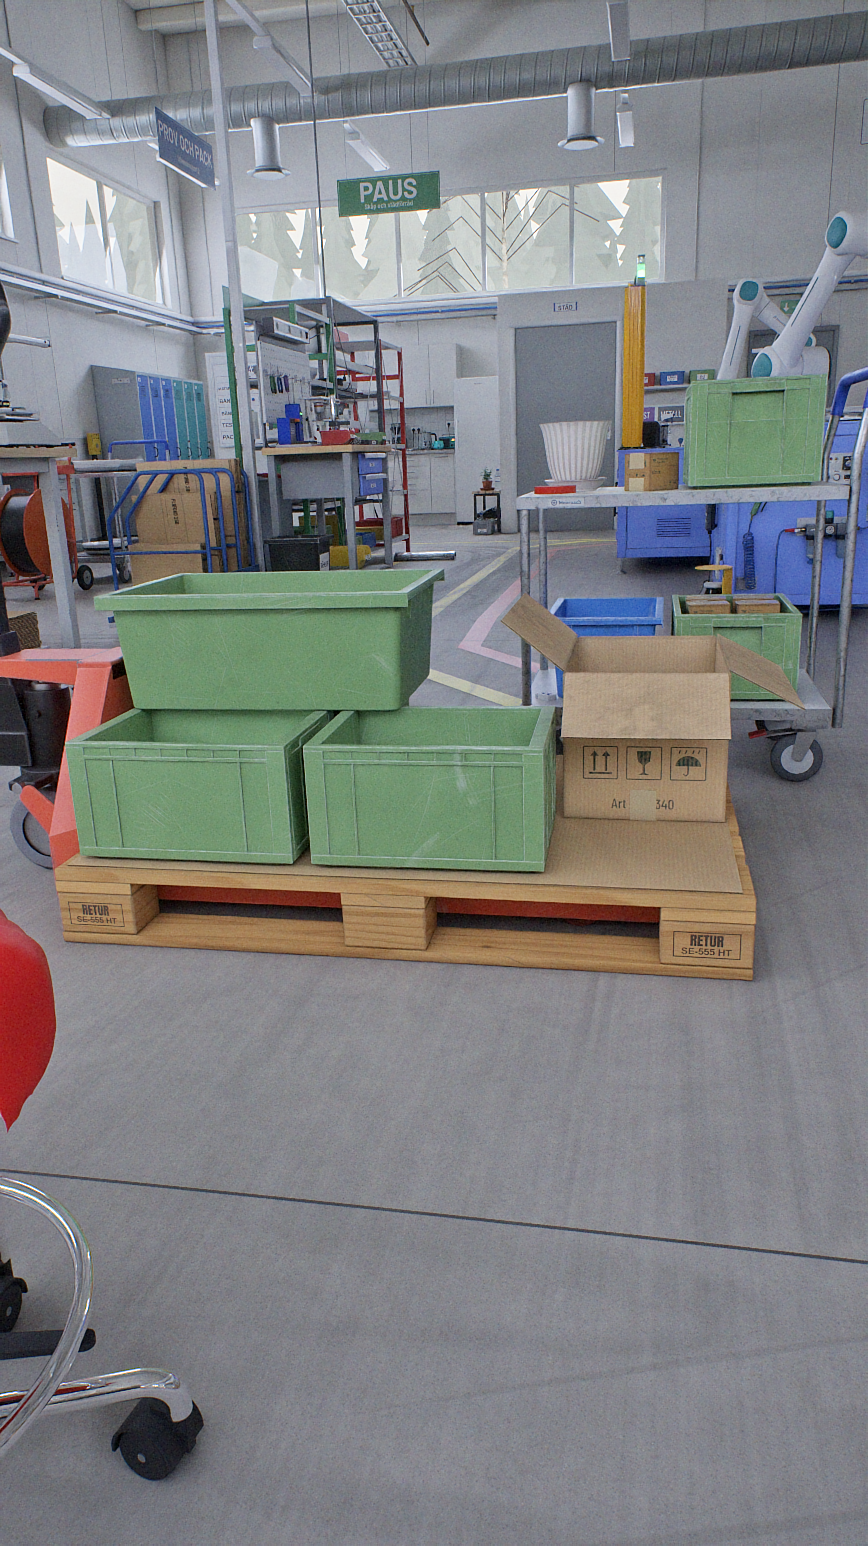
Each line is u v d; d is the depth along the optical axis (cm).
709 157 1210.8
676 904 166.1
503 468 1139.3
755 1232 114.6
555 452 275.7
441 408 1345.3
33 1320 106.7
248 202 1321.7
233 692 200.9
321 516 650.6
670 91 1200.2
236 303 542.7
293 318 625.7
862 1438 90.9
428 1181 124.4
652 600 298.3
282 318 676.9
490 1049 151.4
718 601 279.6
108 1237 117.6
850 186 1192.3
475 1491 87.4
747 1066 144.9
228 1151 131.3
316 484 581.0
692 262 1244.0
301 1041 155.5
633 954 173.4
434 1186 123.5
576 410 1108.2
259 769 177.8
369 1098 141.0
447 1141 131.5
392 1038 155.3
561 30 1204.2
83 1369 100.7
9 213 987.6
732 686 264.2
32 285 979.2
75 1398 84.8
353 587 226.4
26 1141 135.0
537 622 212.6
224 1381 98.7
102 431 1148.3
